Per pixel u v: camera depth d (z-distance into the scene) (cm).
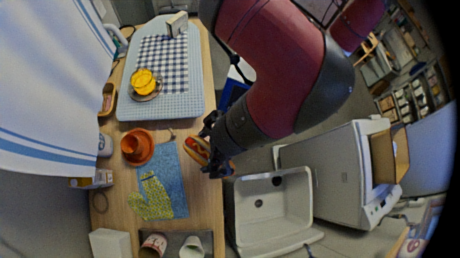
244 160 137.2
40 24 10.7
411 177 26.6
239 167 135.3
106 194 49.3
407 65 78.4
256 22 10.6
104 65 30.0
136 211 47.8
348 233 43.1
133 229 45.9
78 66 22.1
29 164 10.9
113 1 64.7
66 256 25.8
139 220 47.1
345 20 22.0
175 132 57.1
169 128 46.1
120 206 48.3
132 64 58.6
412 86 70.3
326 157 70.7
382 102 144.0
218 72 164.3
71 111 20.4
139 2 126.0
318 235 52.5
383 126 48.1
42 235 20.6
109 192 49.6
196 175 52.6
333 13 30.1
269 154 138.8
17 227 12.9
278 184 100.1
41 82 13.6
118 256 35.4
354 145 50.0
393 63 106.1
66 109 19.0
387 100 131.2
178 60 58.8
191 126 57.8
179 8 171.4
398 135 38.2
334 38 28.8
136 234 45.3
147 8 150.8
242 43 12.8
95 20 24.0
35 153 12.2
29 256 11.6
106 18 62.7
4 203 11.7
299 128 14.6
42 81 13.9
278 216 93.0
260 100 16.2
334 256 32.8
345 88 9.6
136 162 51.5
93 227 44.6
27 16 7.6
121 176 51.7
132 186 50.8
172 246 44.4
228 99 130.5
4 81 6.6
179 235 45.9
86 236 40.7
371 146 44.4
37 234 18.9
